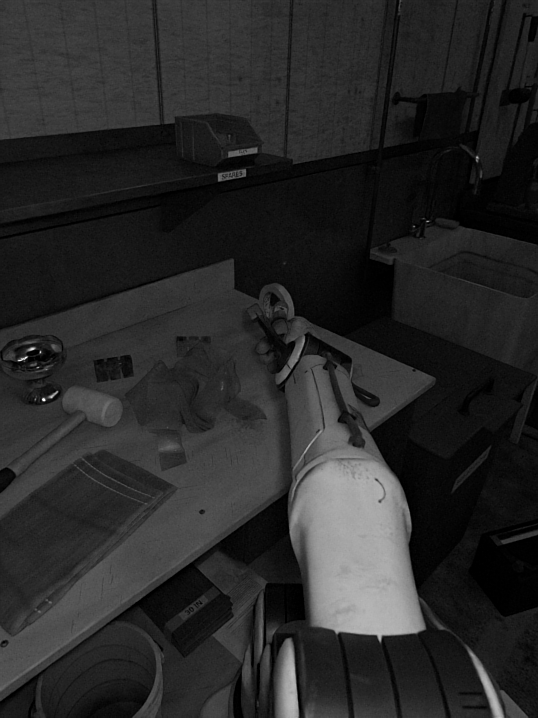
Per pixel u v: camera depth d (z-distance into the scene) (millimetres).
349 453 384
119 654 1138
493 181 2528
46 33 989
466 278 2344
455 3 1837
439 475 1391
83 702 1157
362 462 365
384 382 1159
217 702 851
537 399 2476
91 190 856
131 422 1017
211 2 1198
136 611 1416
